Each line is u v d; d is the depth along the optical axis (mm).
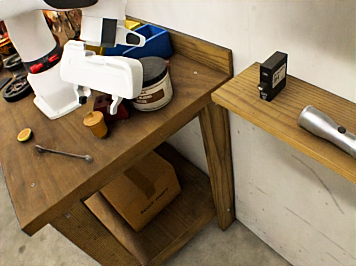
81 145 612
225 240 1272
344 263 772
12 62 991
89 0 440
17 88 857
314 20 430
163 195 1151
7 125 744
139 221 1109
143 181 1078
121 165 583
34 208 509
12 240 1487
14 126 732
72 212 591
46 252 1397
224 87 559
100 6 465
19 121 744
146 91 602
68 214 581
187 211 1165
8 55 1179
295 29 473
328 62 456
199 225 1167
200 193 1216
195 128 1100
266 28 527
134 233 1138
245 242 1243
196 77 708
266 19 512
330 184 636
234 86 555
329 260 839
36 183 556
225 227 1291
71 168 567
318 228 790
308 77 514
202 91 661
